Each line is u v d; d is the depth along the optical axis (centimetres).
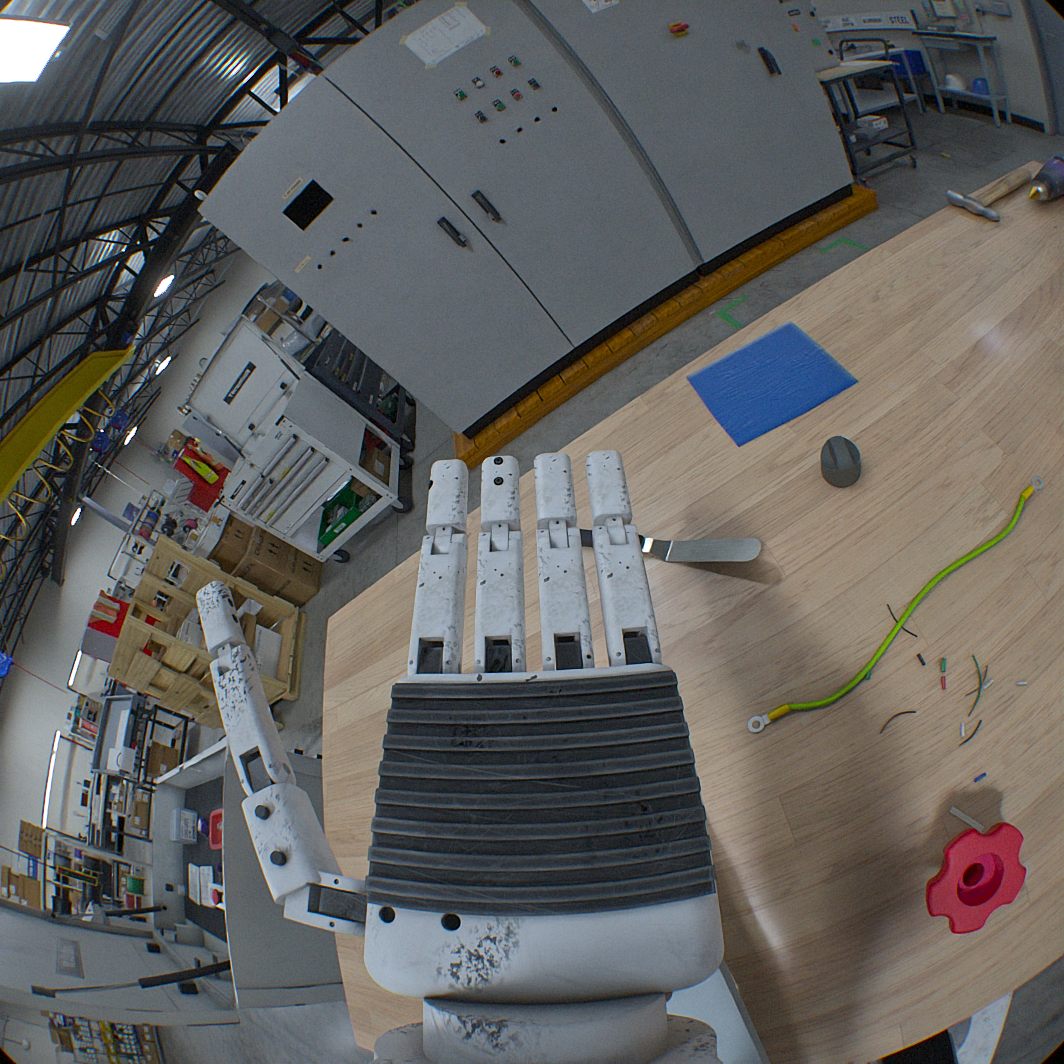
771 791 24.7
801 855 20.6
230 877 44.3
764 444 39.4
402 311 167.5
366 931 6.2
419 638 12.5
